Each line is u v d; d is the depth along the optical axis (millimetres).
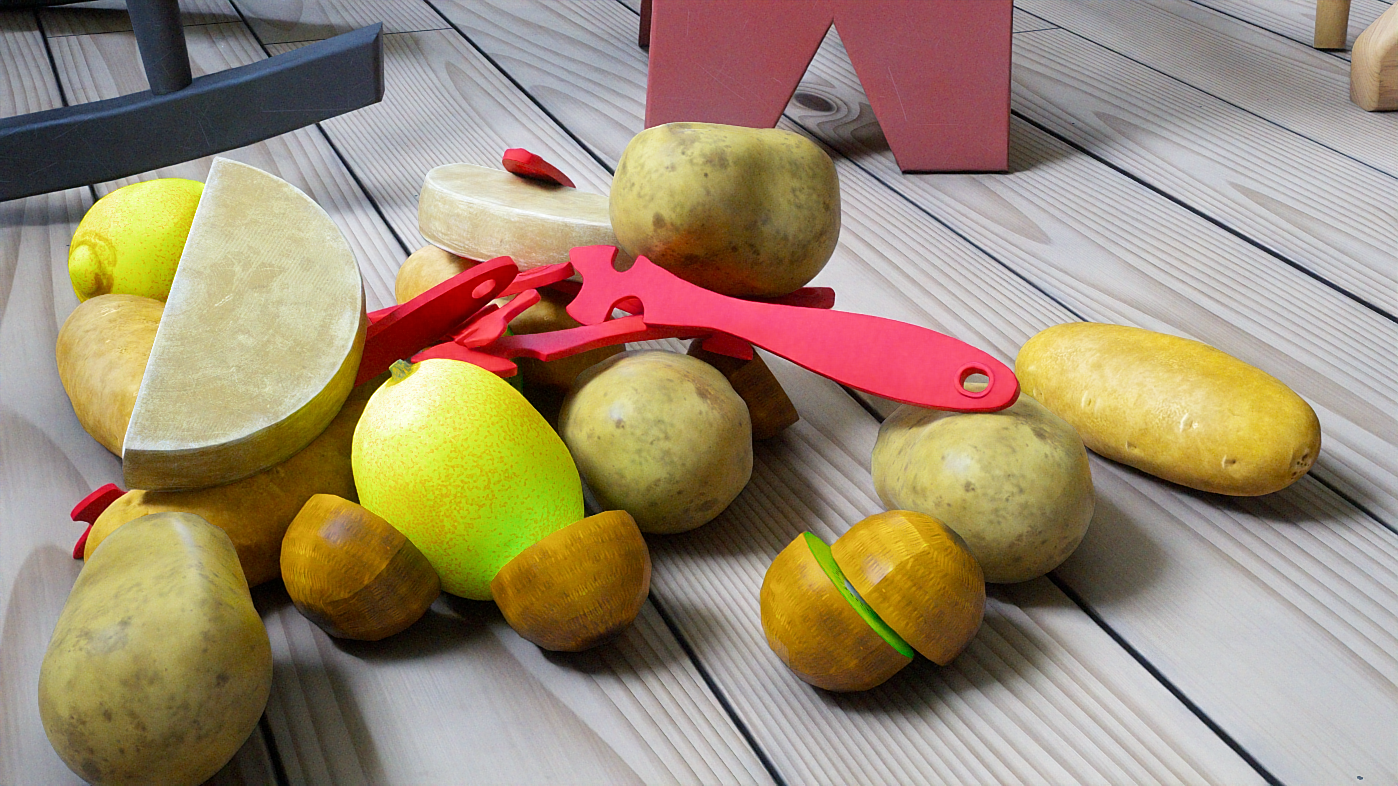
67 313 890
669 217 711
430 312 698
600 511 723
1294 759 584
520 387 786
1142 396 728
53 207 1021
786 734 593
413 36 1357
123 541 563
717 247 720
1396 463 769
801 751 586
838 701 610
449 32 1368
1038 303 917
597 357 780
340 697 609
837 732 595
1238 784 573
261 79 959
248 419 629
